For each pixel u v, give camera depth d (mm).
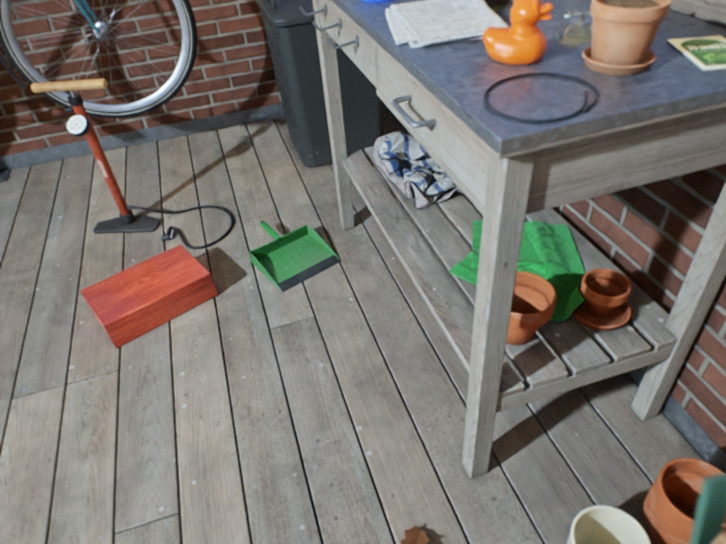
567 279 1296
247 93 2709
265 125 2767
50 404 1515
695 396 1231
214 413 1449
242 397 1481
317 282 1818
